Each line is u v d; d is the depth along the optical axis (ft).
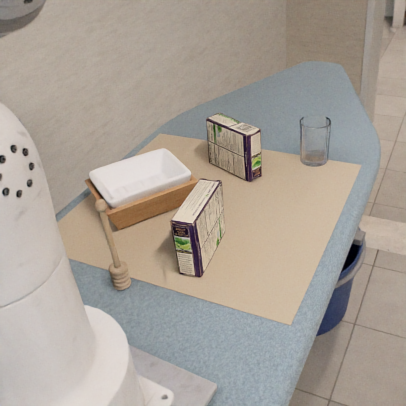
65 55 2.301
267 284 1.682
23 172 0.785
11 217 0.784
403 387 4.475
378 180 7.348
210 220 1.742
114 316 1.620
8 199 0.767
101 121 2.646
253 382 1.370
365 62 4.875
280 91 3.065
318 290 1.641
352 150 2.389
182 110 3.428
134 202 1.946
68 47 2.308
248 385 1.363
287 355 1.435
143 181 2.164
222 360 1.441
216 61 3.755
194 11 3.305
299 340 1.479
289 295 1.631
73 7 2.282
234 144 2.172
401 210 6.694
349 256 5.342
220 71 3.852
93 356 1.099
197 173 2.324
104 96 2.627
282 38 5.016
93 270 1.818
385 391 4.460
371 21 4.630
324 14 4.805
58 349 0.971
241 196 2.135
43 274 0.885
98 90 2.572
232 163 2.246
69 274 0.986
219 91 3.907
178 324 1.570
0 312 0.854
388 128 8.694
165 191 1.993
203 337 1.518
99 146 2.674
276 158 2.379
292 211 2.015
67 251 1.920
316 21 4.879
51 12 2.166
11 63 2.025
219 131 2.220
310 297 1.618
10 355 0.915
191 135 2.661
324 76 3.220
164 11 2.979
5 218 0.775
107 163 2.769
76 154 2.515
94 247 1.927
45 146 2.303
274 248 1.834
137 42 2.796
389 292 5.472
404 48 12.180
